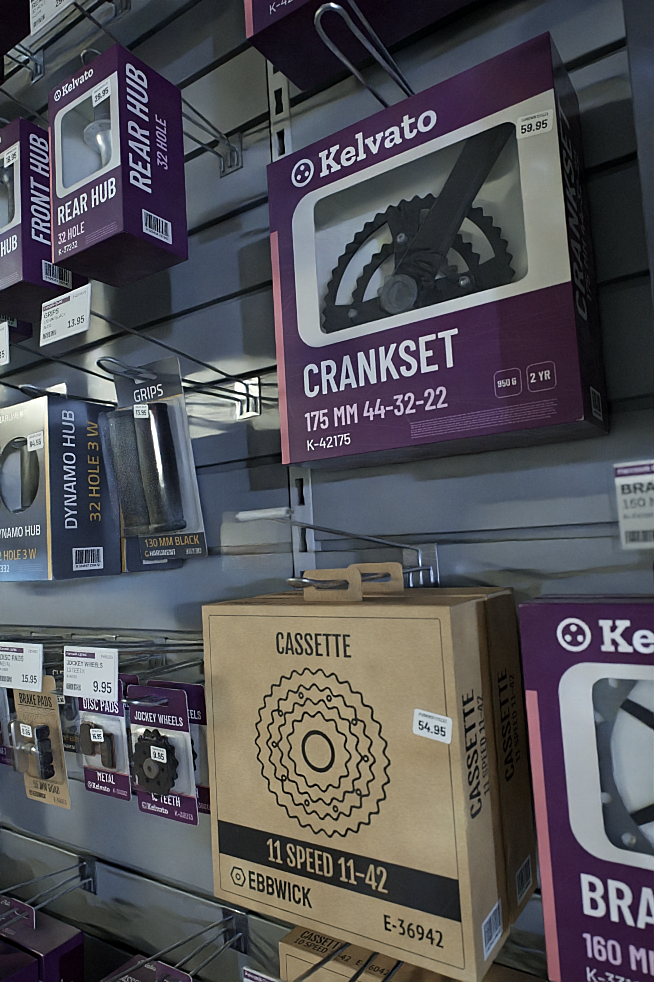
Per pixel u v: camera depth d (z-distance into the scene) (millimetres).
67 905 899
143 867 817
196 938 763
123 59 582
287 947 557
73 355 958
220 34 796
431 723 407
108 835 857
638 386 520
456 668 402
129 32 894
